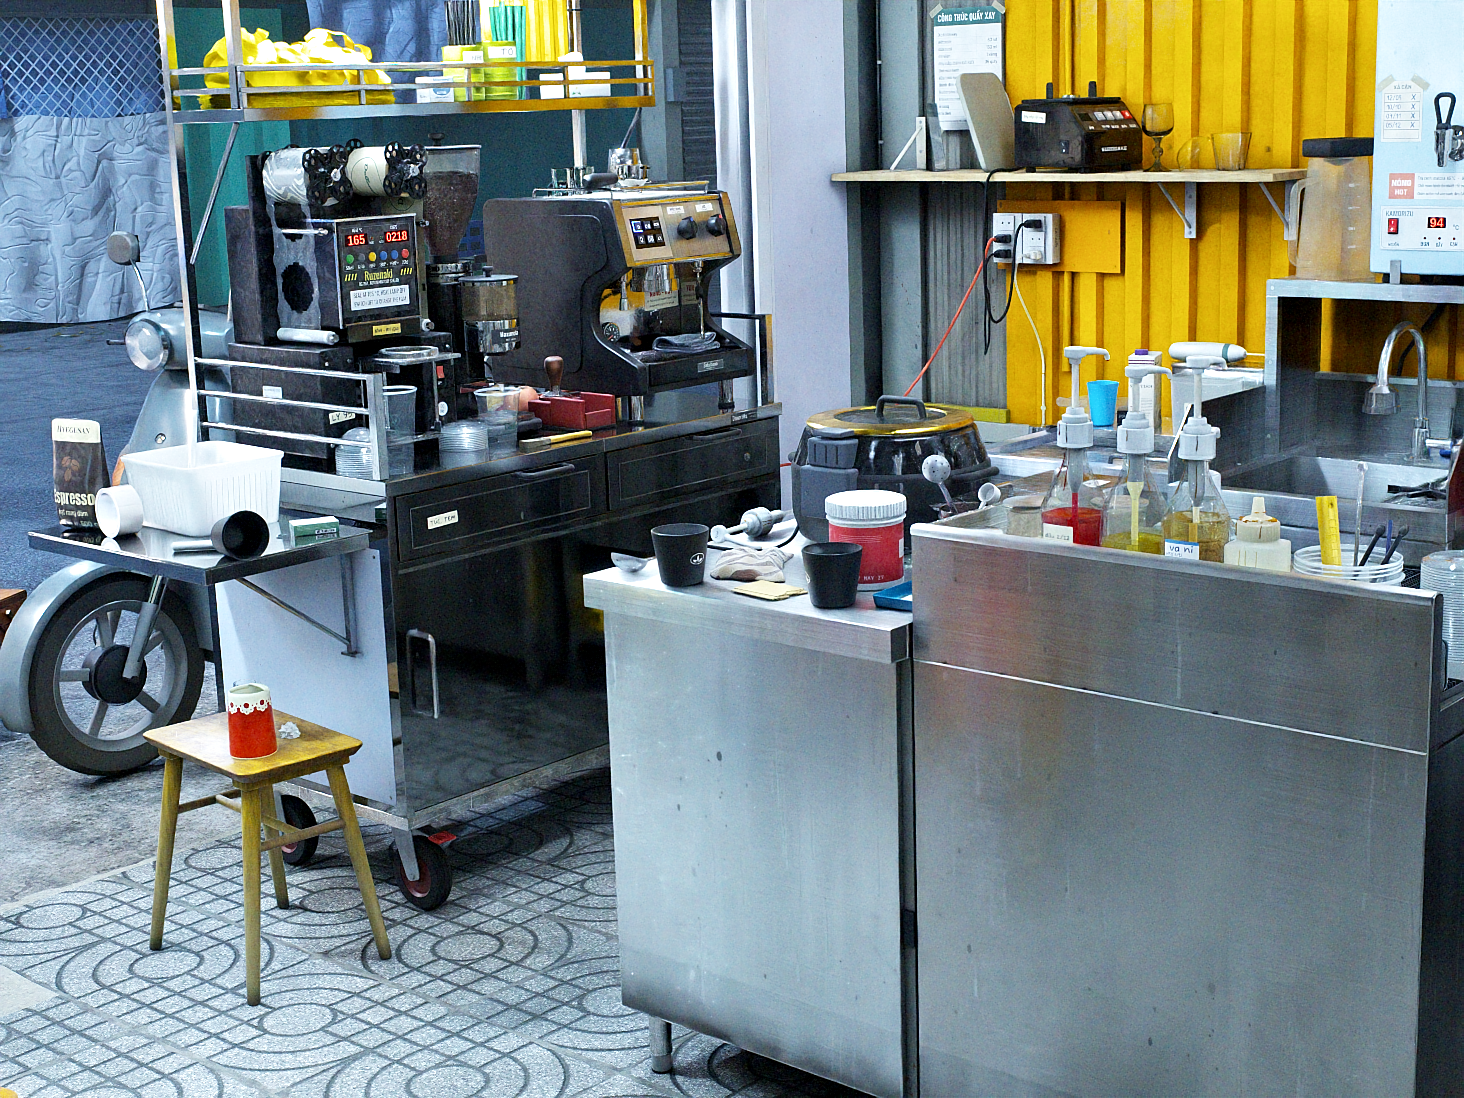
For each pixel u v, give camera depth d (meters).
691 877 3.281
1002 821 2.870
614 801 3.367
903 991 3.041
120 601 5.007
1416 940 2.493
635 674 3.282
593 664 4.383
